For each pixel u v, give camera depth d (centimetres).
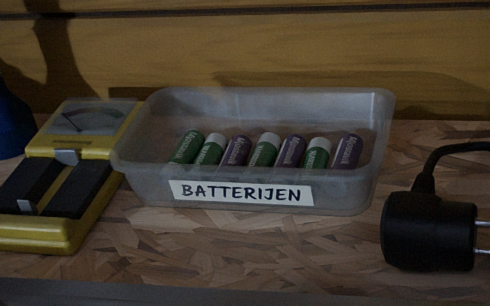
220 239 46.8
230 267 44.7
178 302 40.3
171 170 50.2
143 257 46.5
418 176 45.1
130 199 51.4
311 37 53.9
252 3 53.6
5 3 58.9
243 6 54.1
